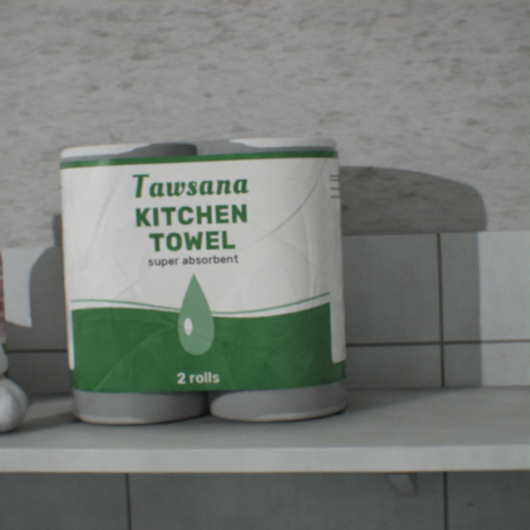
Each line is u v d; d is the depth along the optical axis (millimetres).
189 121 1097
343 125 1076
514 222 1058
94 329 932
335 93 1075
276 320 915
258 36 1083
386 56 1067
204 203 917
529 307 1050
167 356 924
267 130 1086
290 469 825
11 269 1120
